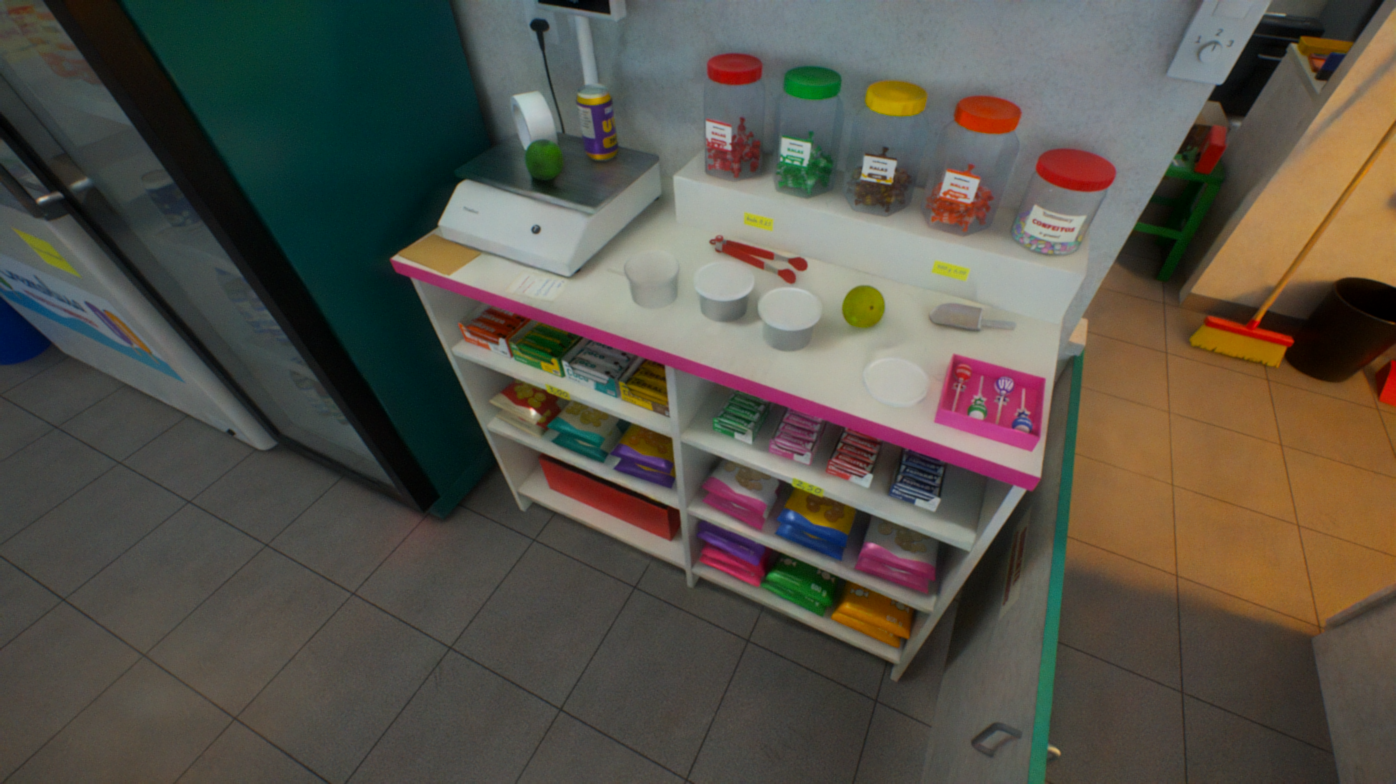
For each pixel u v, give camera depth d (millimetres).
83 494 1799
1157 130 901
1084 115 928
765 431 1142
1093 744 1375
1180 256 2512
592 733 1378
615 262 1102
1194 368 2232
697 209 1152
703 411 1175
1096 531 1755
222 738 1361
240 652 1491
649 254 1121
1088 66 885
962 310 995
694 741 1369
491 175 1104
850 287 1059
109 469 1862
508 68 1328
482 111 1445
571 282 1059
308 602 1580
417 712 1403
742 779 1320
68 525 1727
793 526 1206
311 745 1354
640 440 1323
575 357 1217
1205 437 2005
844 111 1080
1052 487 1046
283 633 1524
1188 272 2613
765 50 1066
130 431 1965
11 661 1470
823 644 1522
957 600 1606
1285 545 1731
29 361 2182
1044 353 947
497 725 1387
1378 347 2038
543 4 1069
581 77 1264
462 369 1342
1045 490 1084
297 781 1307
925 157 1074
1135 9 820
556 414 1462
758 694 1439
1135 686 1462
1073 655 1511
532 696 1430
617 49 1186
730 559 1466
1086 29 857
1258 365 2248
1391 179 1945
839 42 1006
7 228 1414
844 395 880
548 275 1071
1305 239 2154
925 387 882
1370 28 1784
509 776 1318
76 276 1439
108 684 1437
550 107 1351
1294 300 2300
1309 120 1955
